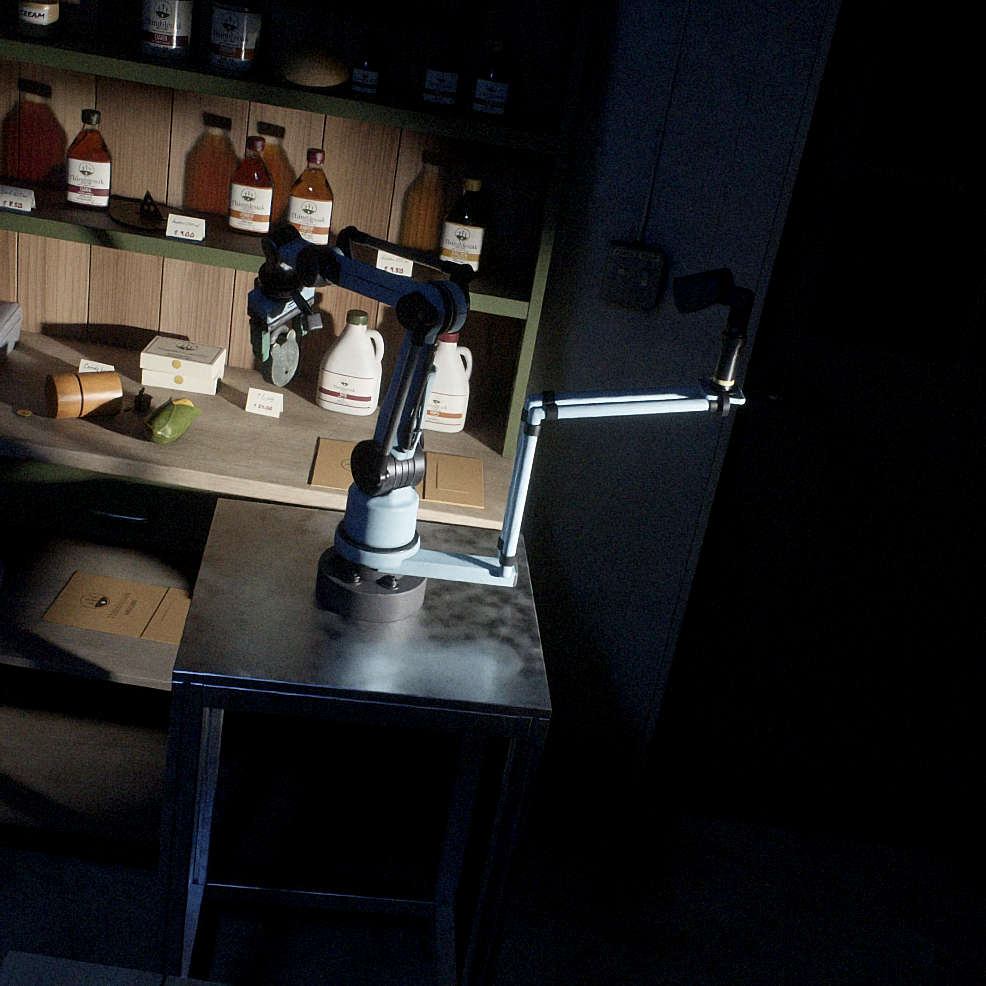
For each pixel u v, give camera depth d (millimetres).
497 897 1986
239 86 2321
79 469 2320
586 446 2783
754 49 2443
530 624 2025
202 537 2365
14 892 2615
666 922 2832
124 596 2732
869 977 2785
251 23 2349
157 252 2409
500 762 3123
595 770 3121
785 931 2866
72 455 2287
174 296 2669
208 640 1852
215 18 2347
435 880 2583
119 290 2669
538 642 1984
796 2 2406
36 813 2663
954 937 2934
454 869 2537
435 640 1944
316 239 2501
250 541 2109
